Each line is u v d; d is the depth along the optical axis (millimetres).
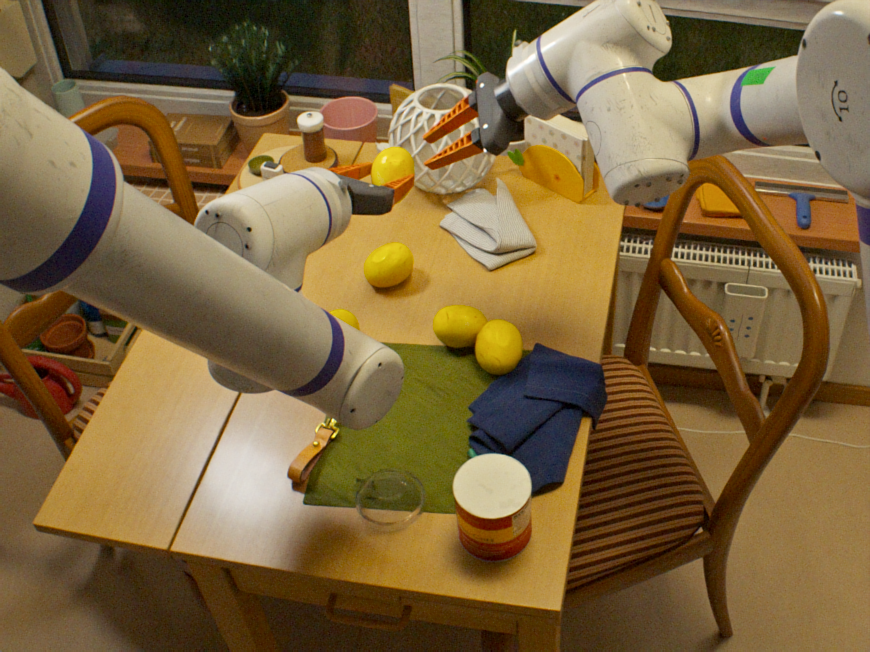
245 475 1300
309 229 1128
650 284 1795
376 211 1270
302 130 1716
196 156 2082
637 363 1907
